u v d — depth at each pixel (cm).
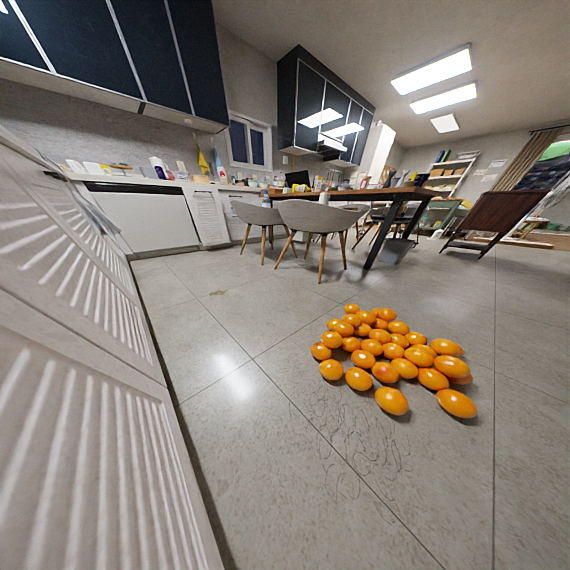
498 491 31.6
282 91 187.1
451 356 48.5
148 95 119.4
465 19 134.5
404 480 32.7
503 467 34.5
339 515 28.9
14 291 17.2
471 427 40.7
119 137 139.8
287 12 131.2
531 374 53.8
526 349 63.2
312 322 76.2
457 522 28.4
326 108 207.8
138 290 102.0
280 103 195.0
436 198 277.8
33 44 87.8
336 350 61.7
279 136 216.0
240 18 135.9
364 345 57.7
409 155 439.0
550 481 32.8
